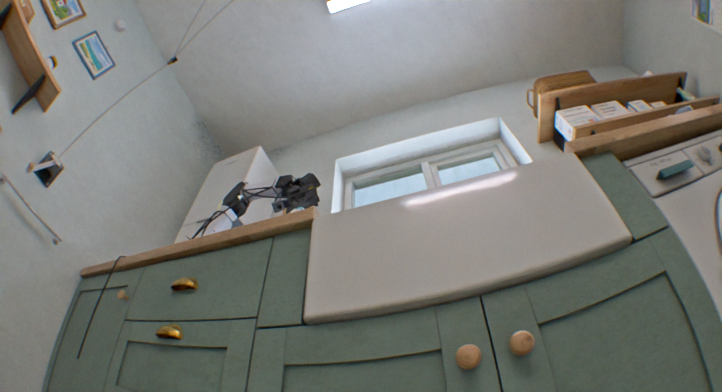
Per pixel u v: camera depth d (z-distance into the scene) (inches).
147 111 60.15
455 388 12.81
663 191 15.53
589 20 59.92
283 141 90.55
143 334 21.85
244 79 75.25
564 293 14.05
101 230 42.60
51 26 28.95
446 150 74.17
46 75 26.24
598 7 56.36
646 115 35.60
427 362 14.63
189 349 19.73
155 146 61.92
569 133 44.52
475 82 77.62
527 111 64.86
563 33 64.35
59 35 31.73
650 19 45.20
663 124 17.84
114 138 49.12
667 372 8.00
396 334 16.16
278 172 81.01
